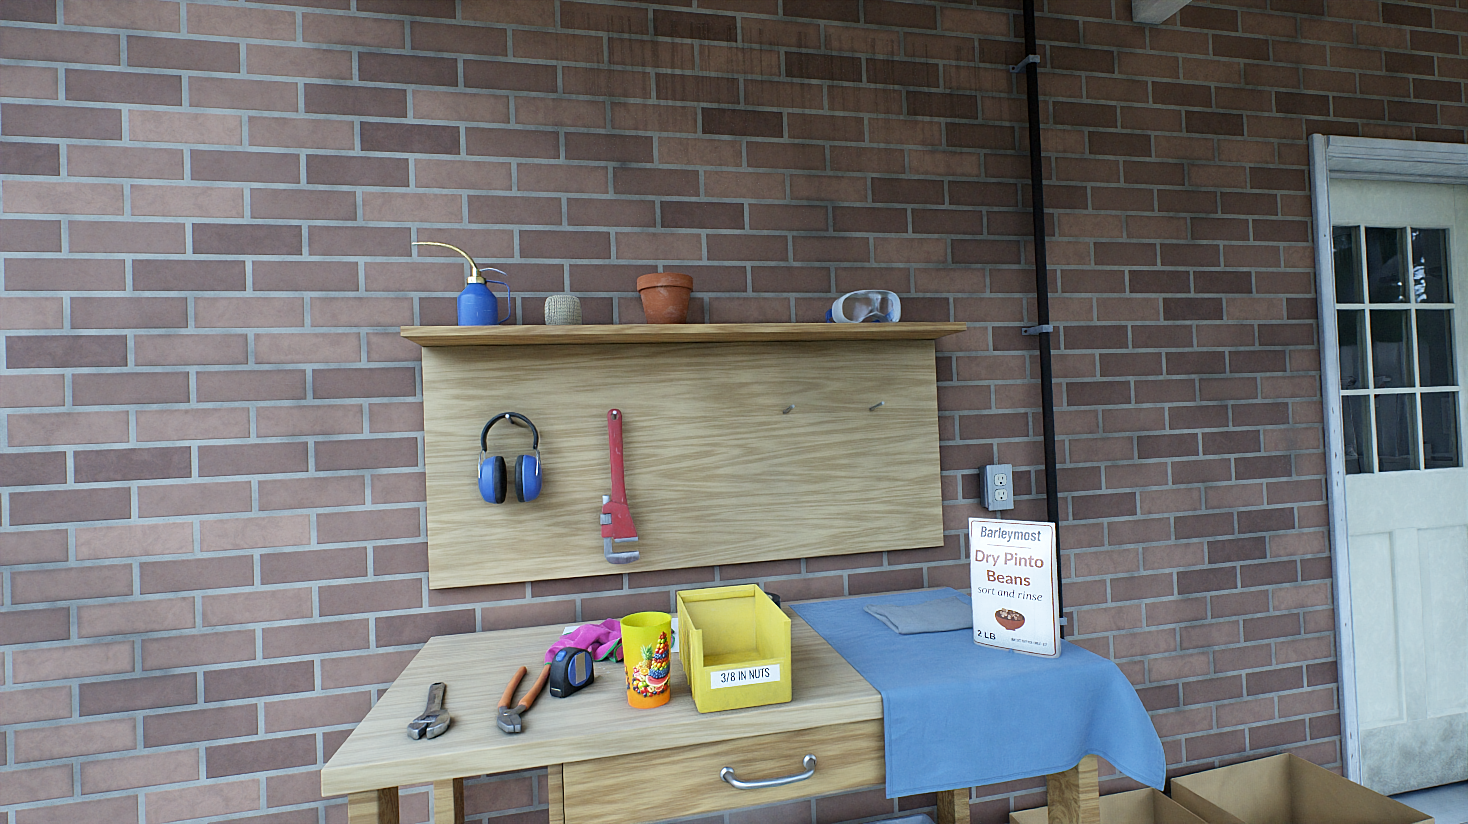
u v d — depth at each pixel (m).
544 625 1.442
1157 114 1.808
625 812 0.926
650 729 0.924
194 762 1.299
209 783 1.304
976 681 1.030
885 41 1.645
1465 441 2.170
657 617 1.050
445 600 1.402
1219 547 1.814
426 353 1.386
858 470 1.579
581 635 1.215
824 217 1.600
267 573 1.334
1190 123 1.830
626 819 0.926
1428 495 2.126
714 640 1.189
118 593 1.280
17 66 1.268
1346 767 1.874
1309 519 1.880
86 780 1.262
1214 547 1.811
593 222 1.486
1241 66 1.871
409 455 1.394
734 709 0.966
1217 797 1.748
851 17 1.628
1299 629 1.863
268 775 1.325
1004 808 1.660
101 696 1.270
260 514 1.334
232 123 1.341
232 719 1.315
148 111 1.311
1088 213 1.755
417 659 1.238
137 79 1.309
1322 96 1.929
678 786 0.942
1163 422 1.787
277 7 1.364
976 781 1.017
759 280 1.563
